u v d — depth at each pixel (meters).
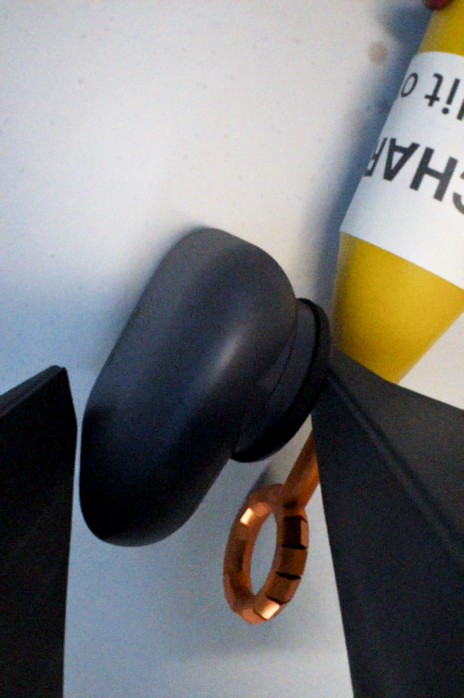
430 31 0.076
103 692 0.130
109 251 0.097
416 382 0.119
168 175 0.095
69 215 0.093
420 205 0.075
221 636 0.131
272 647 0.136
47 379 0.082
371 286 0.081
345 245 0.086
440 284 0.078
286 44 0.091
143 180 0.094
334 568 0.075
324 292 0.108
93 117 0.088
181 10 0.085
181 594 0.123
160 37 0.086
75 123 0.088
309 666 0.142
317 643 0.139
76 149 0.090
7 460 0.066
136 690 0.132
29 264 0.094
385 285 0.080
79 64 0.085
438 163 0.073
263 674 0.139
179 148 0.094
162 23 0.085
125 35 0.085
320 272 0.106
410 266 0.077
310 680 0.145
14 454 0.068
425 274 0.077
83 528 0.112
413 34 0.095
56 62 0.084
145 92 0.089
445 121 0.072
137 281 0.099
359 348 0.086
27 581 0.065
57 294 0.097
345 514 0.063
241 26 0.088
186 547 0.119
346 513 0.062
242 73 0.091
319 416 0.076
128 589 0.120
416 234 0.076
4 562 0.061
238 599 0.100
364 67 0.095
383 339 0.083
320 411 0.075
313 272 0.106
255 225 0.101
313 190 0.101
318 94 0.095
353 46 0.093
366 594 0.053
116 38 0.084
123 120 0.090
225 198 0.098
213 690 0.138
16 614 0.060
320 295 0.108
